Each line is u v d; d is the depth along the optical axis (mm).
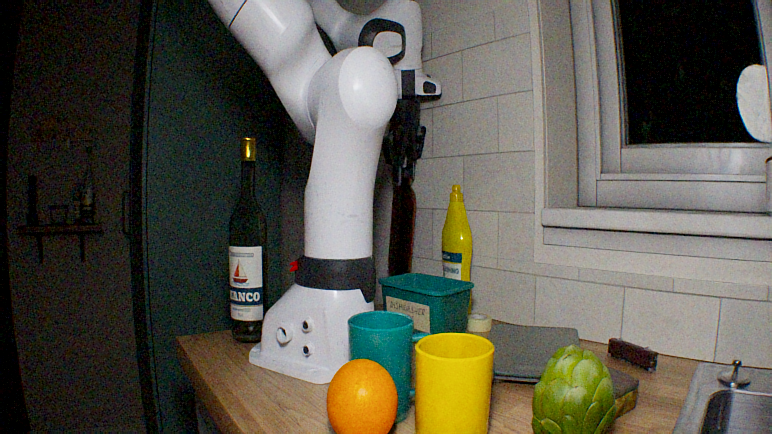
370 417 399
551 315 784
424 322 747
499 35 870
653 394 465
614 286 675
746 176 577
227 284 1559
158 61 1355
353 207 621
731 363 475
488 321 823
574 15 899
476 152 934
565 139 871
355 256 628
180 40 1404
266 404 515
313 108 617
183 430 1429
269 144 1662
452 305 746
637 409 438
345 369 424
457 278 887
